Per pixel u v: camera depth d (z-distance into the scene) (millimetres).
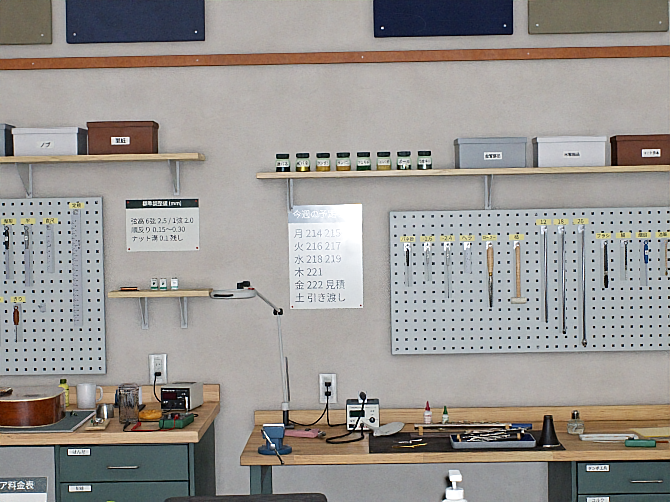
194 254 5579
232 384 5590
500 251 5530
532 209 5523
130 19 5528
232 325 5584
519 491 5579
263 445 4983
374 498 5592
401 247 5537
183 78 5560
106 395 5577
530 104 5536
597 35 5523
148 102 5566
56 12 5563
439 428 5210
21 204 5563
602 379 5560
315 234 5566
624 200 5539
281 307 5578
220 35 5553
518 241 5525
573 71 5529
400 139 5550
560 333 5534
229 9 5549
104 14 5530
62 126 5575
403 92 5545
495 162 5350
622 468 4892
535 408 5547
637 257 5520
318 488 5595
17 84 5574
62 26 5564
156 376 5587
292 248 5569
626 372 5558
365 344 5575
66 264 5566
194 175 5570
